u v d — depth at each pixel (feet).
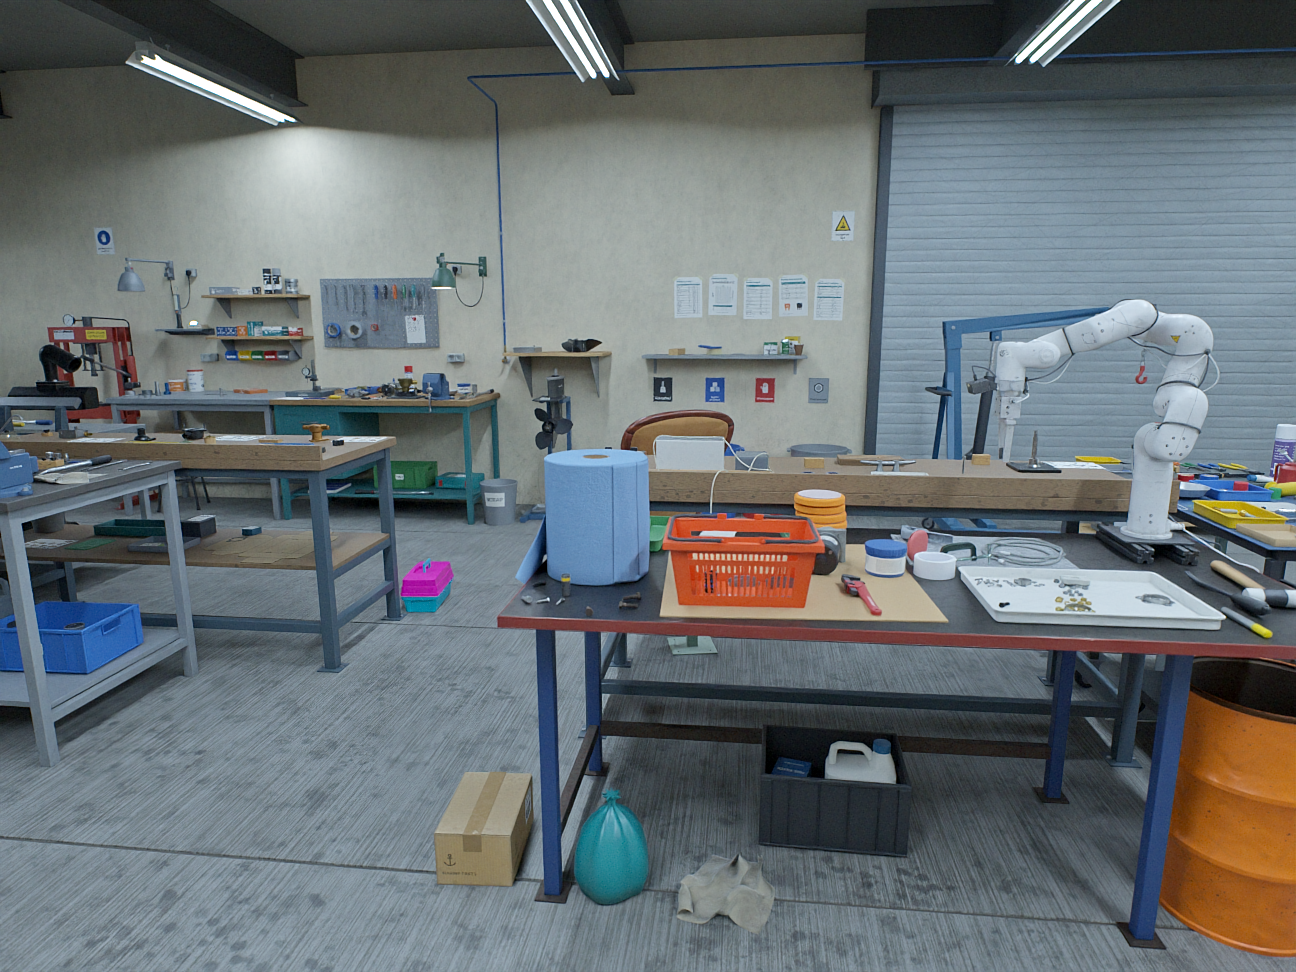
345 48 19.601
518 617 5.925
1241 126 17.923
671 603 6.164
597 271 20.428
